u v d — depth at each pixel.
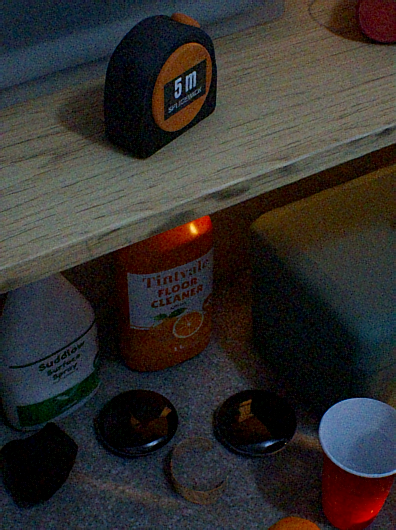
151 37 0.495
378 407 0.760
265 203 0.996
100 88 0.578
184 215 0.498
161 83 0.491
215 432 0.869
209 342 0.957
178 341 0.904
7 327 0.785
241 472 0.835
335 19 0.654
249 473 0.834
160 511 0.802
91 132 0.540
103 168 0.513
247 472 0.835
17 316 0.778
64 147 0.528
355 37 0.634
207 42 0.515
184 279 0.850
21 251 0.458
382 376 0.782
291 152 0.527
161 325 0.877
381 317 0.751
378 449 0.781
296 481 0.828
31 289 0.768
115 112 0.509
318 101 0.570
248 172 0.512
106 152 0.525
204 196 0.498
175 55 0.491
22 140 0.533
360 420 0.772
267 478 0.830
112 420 0.853
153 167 0.514
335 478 0.738
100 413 0.866
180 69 0.500
